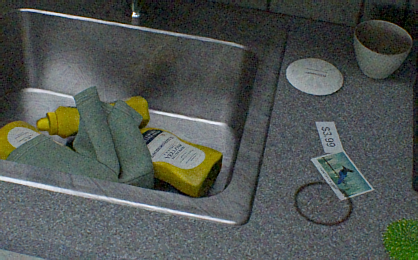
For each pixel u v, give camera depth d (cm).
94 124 139.4
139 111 145.1
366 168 125.1
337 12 151.7
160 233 112.7
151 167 138.5
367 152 127.8
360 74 142.2
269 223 115.5
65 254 111.1
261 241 113.0
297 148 127.2
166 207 115.7
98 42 150.2
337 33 150.7
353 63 144.4
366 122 133.0
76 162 137.0
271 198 119.1
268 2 153.7
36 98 157.1
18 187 116.7
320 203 119.1
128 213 114.9
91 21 147.8
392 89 139.9
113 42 149.6
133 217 114.4
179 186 139.5
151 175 138.3
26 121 152.2
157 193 117.8
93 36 149.6
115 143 141.8
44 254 112.0
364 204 119.6
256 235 113.7
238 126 153.0
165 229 113.3
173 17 149.9
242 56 146.1
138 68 152.0
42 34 151.3
